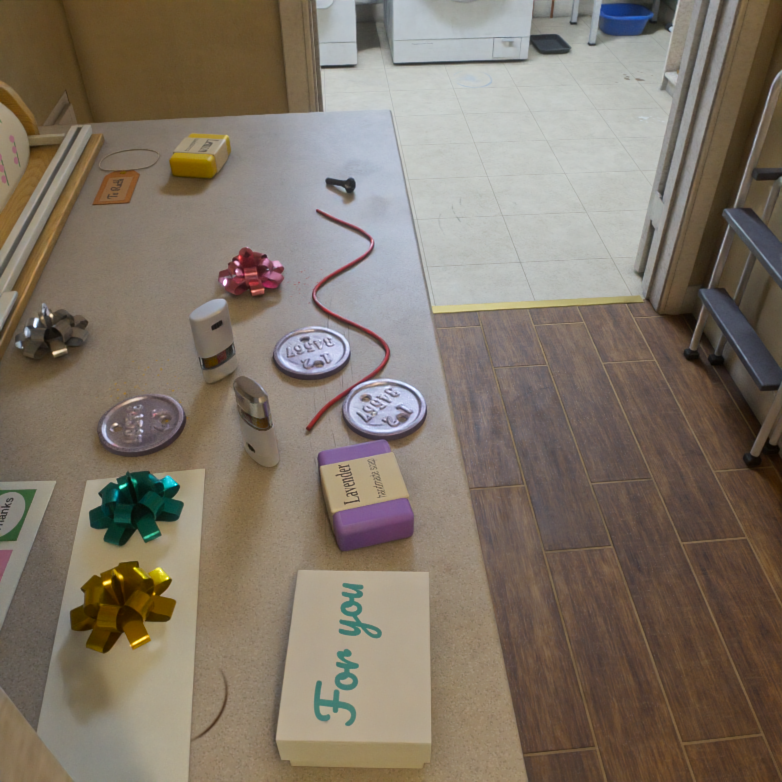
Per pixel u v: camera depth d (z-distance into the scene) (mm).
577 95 3526
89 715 442
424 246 2539
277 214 880
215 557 527
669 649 1455
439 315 2254
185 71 1679
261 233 849
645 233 2314
